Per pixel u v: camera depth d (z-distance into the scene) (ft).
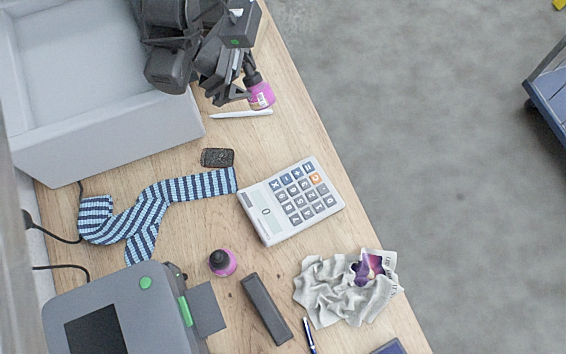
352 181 5.570
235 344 2.638
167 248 2.854
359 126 5.832
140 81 2.702
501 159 5.602
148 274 2.273
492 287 5.066
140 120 2.633
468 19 6.361
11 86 2.593
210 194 2.954
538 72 5.154
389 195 5.489
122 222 2.907
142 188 3.004
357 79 6.081
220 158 3.040
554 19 6.308
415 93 5.974
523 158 5.596
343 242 2.827
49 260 2.874
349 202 2.918
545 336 4.866
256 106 2.676
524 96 5.900
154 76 2.209
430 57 6.162
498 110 5.842
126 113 2.520
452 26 6.329
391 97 5.966
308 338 2.600
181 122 2.821
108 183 3.025
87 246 2.877
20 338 0.596
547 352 4.810
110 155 2.863
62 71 2.747
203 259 2.821
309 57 6.233
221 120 3.163
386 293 2.599
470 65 6.095
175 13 2.043
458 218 5.358
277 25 6.444
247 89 2.672
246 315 2.693
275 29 3.421
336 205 2.860
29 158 2.565
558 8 6.338
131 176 3.037
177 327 2.185
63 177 2.894
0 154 0.728
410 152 5.679
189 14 2.082
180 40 2.195
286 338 2.475
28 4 2.847
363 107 5.928
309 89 6.054
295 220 2.821
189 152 3.085
